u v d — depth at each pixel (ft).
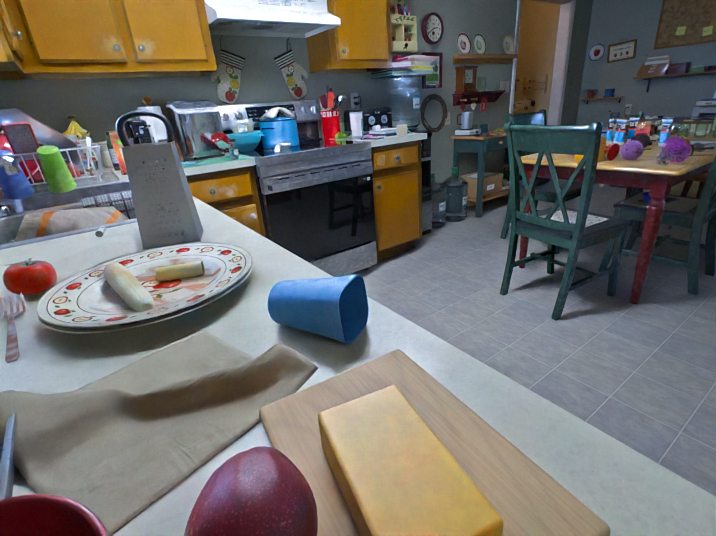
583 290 7.554
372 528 0.593
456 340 6.307
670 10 13.284
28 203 4.619
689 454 4.097
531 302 7.267
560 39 14.929
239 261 1.868
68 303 1.580
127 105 7.160
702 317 6.419
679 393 4.903
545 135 5.905
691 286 7.096
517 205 7.026
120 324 1.407
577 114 16.693
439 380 1.099
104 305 1.621
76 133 6.407
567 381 5.245
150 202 2.332
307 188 7.333
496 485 0.751
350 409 0.825
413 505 0.620
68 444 0.945
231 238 2.484
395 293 7.997
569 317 6.702
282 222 7.217
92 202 3.890
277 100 8.794
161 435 0.976
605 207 12.562
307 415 0.957
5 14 4.598
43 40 5.509
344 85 9.693
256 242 2.372
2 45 4.437
